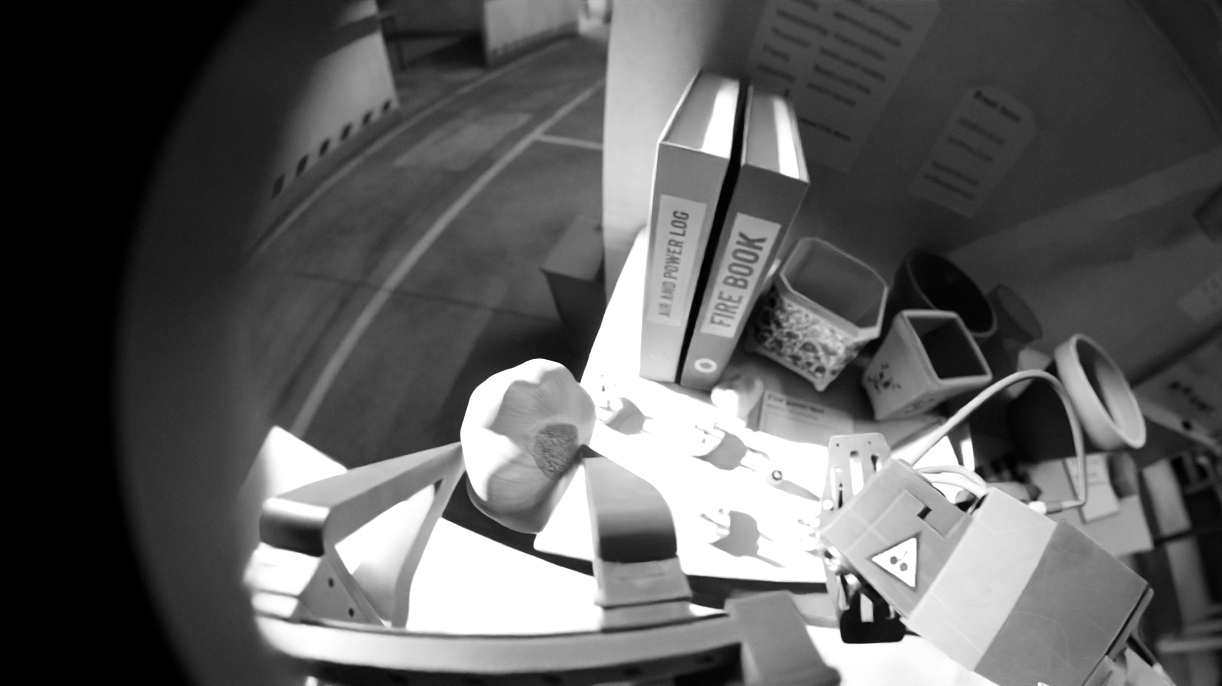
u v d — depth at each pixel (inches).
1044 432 21.04
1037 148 16.39
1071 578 3.34
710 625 2.52
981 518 4.28
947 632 3.66
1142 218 17.82
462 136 83.02
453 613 10.09
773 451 18.25
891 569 4.41
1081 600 3.14
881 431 20.94
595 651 2.13
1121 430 19.25
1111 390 21.01
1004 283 26.23
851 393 21.81
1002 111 15.14
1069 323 28.88
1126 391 19.87
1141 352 30.55
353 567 9.41
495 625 10.40
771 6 12.73
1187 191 14.65
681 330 14.97
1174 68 9.10
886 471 5.35
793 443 18.80
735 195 9.43
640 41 14.39
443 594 10.30
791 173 9.66
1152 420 35.12
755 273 11.94
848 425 20.38
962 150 17.75
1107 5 8.38
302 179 55.03
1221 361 27.51
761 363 21.08
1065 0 9.13
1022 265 24.31
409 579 3.17
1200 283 20.53
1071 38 10.58
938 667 13.46
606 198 23.11
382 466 3.23
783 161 9.99
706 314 13.91
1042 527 3.85
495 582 11.18
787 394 20.44
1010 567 3.77
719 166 8.73
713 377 18.02
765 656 2.33
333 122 57.43
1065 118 14.30
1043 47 11.53
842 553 4.91
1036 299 27.09
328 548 1.99
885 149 18.71
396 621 2.77
